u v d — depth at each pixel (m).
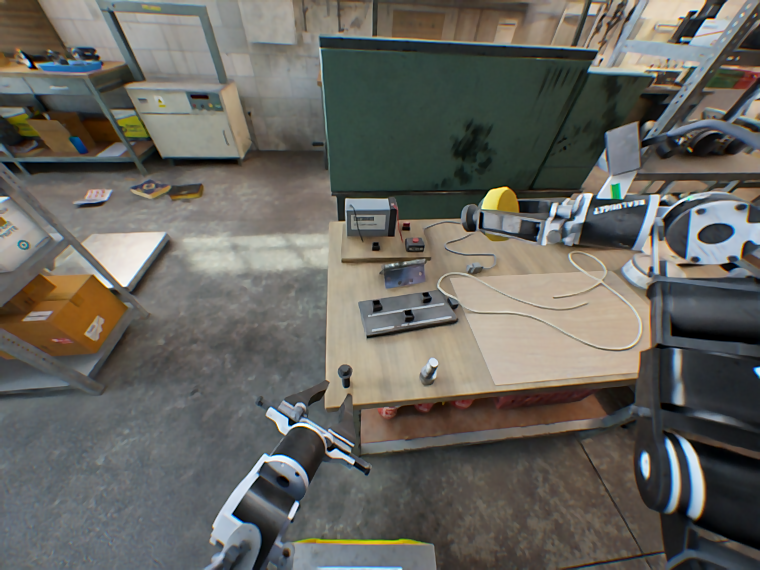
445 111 0.910
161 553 0.930
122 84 2.704
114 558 0.917
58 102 2.952
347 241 0.778
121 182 2.764
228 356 1.458
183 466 1.106
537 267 0.760
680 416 0.199
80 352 1.291
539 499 1.079
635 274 0.717
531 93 0.898
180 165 3.106
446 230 0.871
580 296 0.685
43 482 1.051
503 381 0.515
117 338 1.402
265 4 2.481
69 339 1.208
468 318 0.619
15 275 0.995
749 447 0.180
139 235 2.038
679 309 0.215
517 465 1.159
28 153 2.726
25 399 1.261
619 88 0.919
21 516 0.981
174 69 2.852
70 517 0.984
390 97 0.864
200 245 2.108
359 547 0.633
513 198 0.348
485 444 1.210
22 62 2.392
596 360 0.556
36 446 1.133
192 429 1.203
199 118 2.720
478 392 0.500
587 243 0.288
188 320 1.610
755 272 1.900
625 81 0.905
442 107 0.900
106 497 1.028
